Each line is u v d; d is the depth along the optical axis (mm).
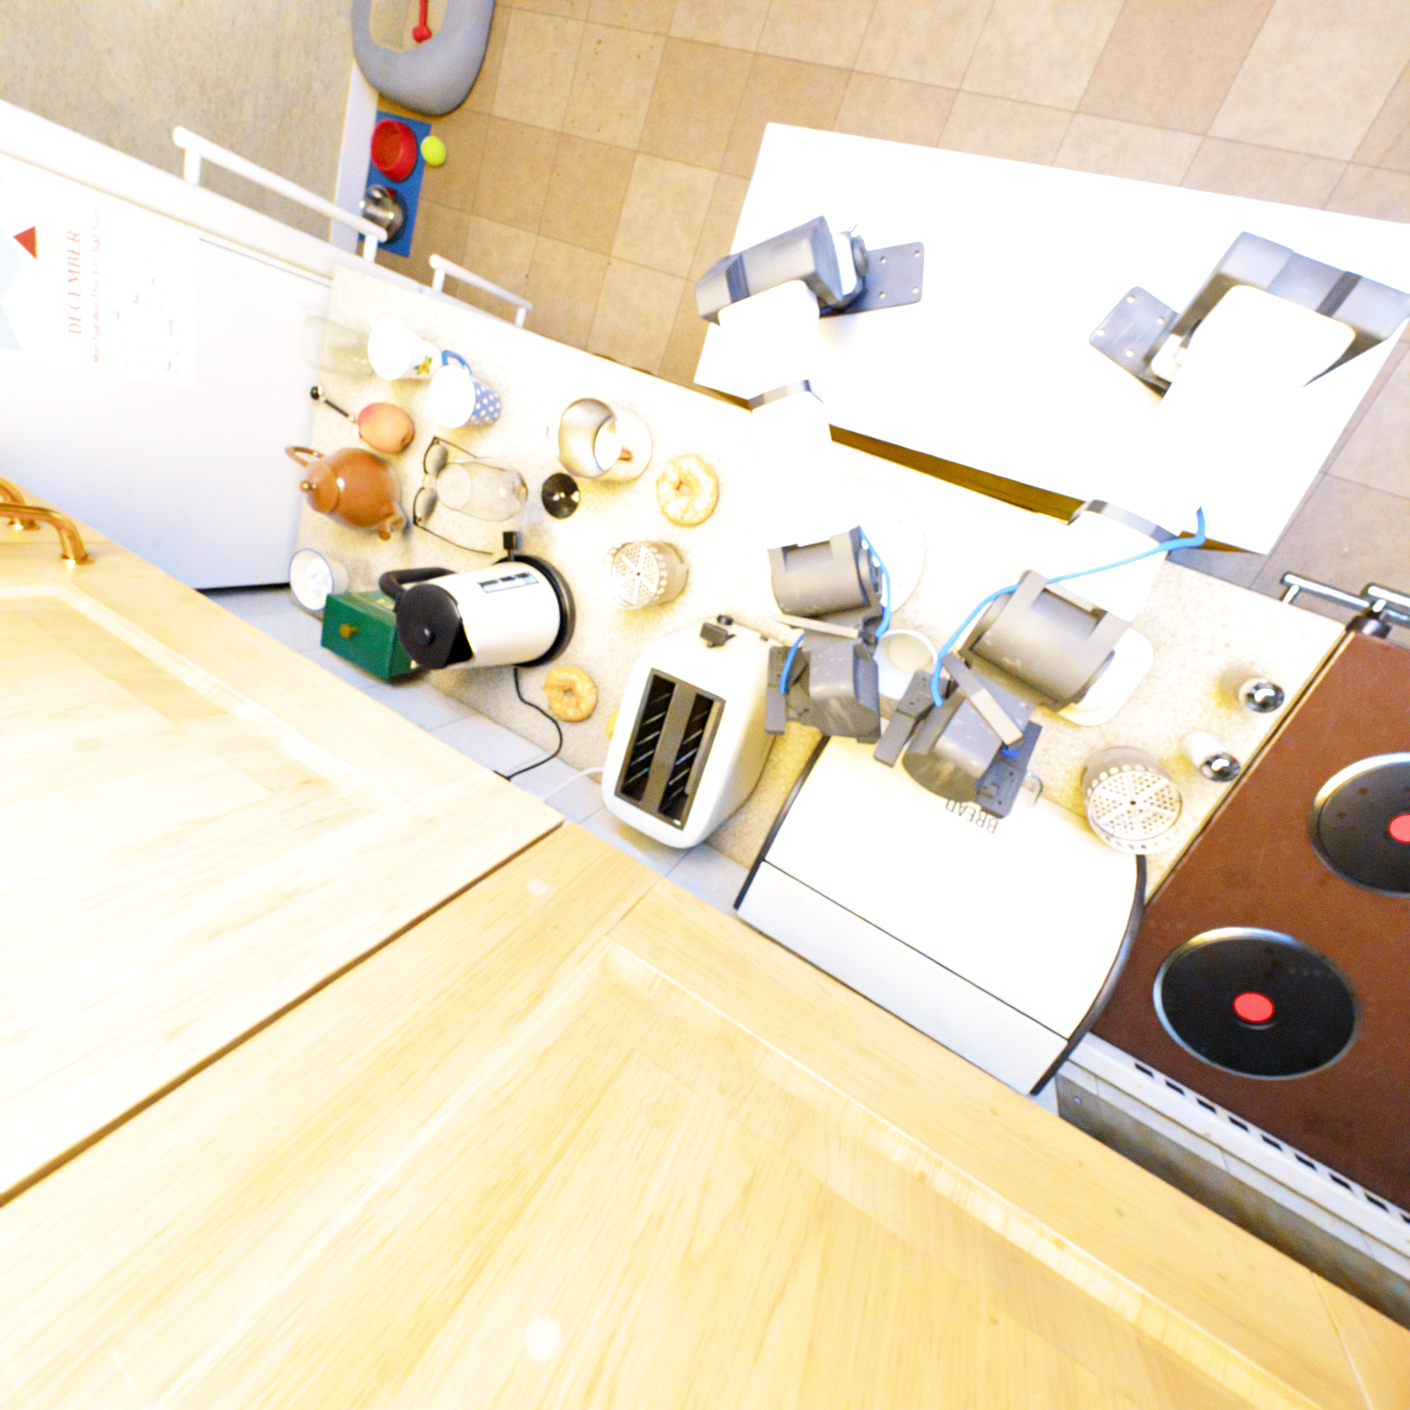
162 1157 206
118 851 300
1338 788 712
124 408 958
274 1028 252
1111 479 426
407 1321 194
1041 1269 276
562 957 329
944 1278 253
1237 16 1270
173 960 262
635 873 406
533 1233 222
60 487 934
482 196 1969
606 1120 264
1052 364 797
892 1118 309
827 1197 266
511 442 1037
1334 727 709
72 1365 163
